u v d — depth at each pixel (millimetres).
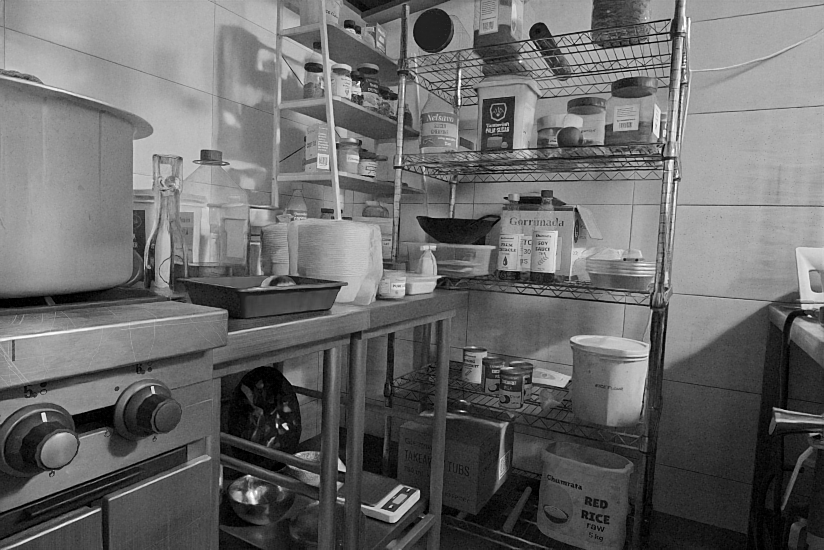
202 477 678
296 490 1098
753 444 1626
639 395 1408
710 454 1688
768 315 1568
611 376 1383
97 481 558
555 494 1493
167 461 636
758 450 1582
